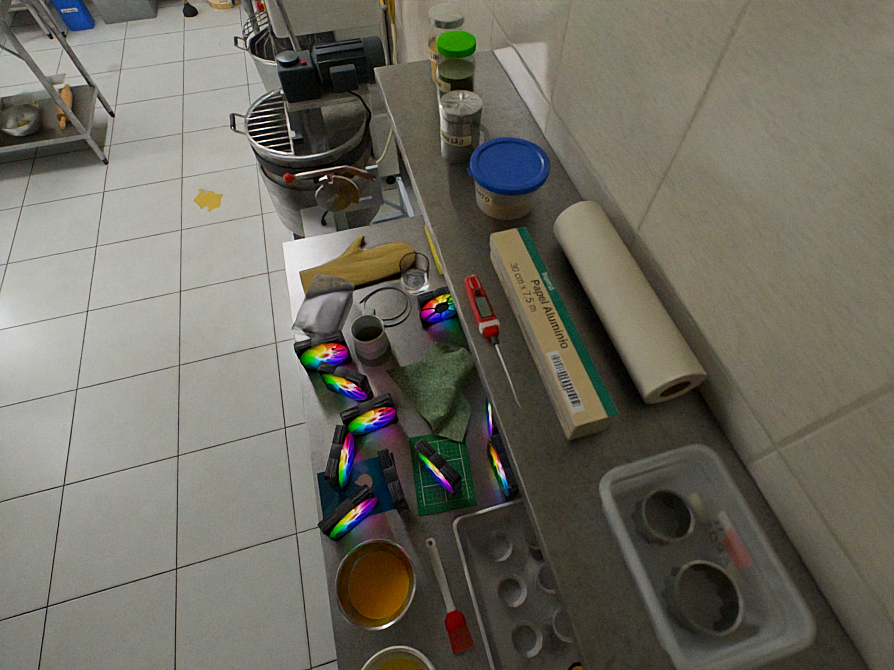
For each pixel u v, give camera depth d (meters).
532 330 0.609
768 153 0.439
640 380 0.580
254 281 2.468
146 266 2.519
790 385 0.478
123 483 1.930
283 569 1.767
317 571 1.764
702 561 0.477
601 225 0.669
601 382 0.567
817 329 0.433
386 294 1.342
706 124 0.503
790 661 0.469
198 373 2.190
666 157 0.577
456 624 0.919
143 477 1.943
